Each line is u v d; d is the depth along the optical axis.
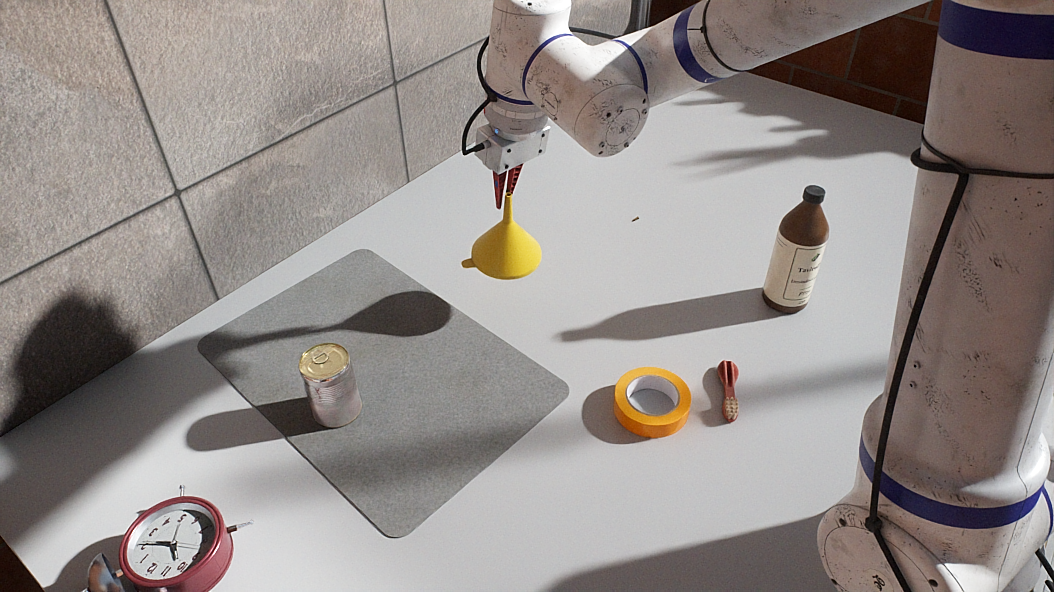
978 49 0.477
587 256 1.436
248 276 1.384
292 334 1.279
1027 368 0.569
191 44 1.115
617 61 0.918
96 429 1.129
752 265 1.412
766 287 1.313
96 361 1.201
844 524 0.736
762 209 1.549
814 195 1.174
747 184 1.619
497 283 1.379
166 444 1.108
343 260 1.430
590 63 0.902
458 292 1.361
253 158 1.287
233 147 1.246
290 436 1.115
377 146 1.515
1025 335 0.552
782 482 1.050
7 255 1.024
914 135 1.774
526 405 1.157
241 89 1.214
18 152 0.982
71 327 1.143
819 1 0.731
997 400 0.587
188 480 1.060
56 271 1.089
